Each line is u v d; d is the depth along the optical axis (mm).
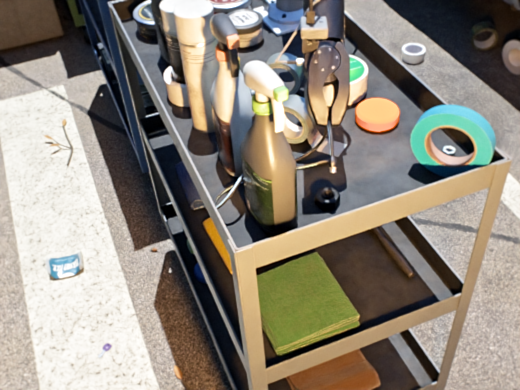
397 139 1109
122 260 2024
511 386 1618
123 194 2254
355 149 1096
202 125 1149
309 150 1103
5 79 2876
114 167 2367
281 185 883
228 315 1270
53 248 2083
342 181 1039
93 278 1977
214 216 959
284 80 1268
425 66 2726
